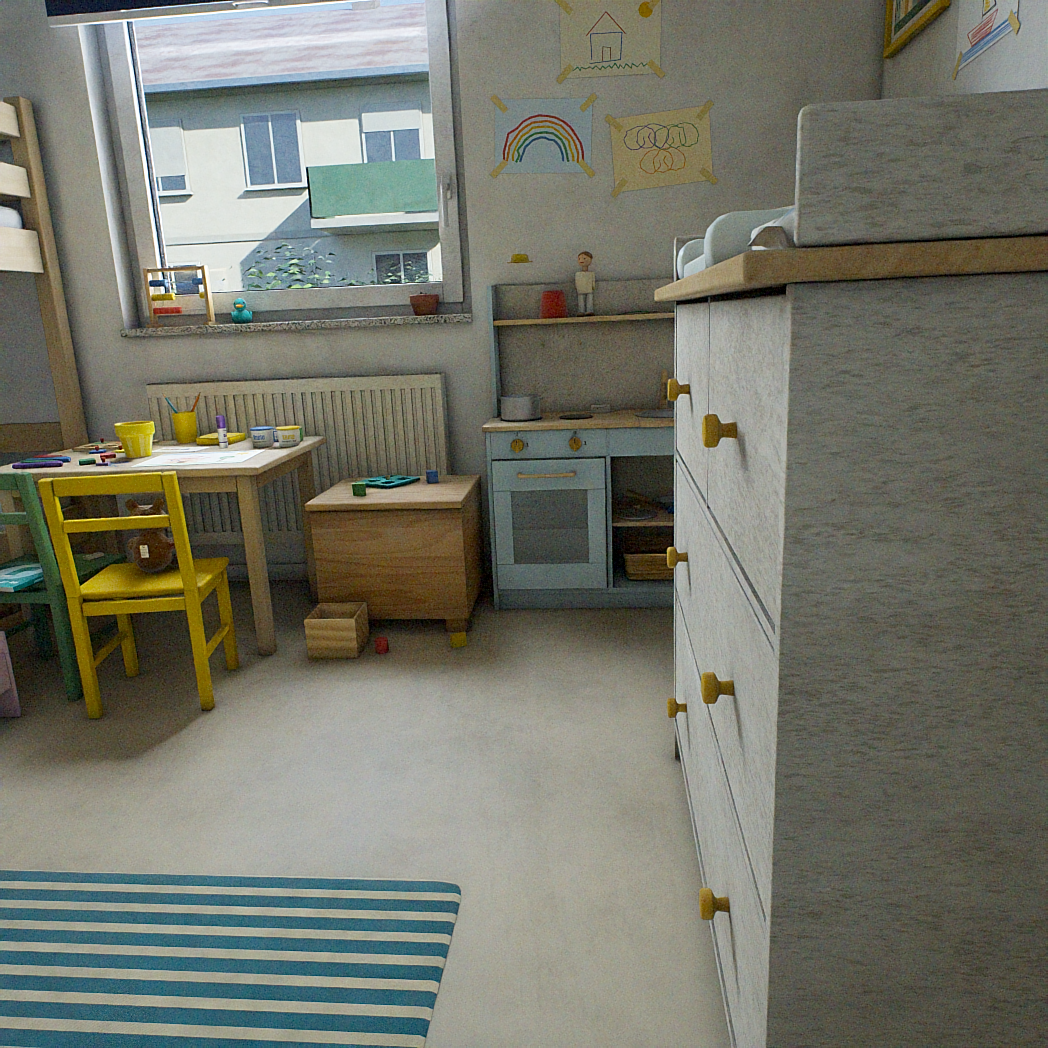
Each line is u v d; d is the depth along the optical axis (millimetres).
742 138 2529
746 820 823
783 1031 724
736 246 994
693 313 1214
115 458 2405
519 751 1758
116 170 2826
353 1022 1088
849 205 548
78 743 1878
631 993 1122
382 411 2742
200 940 1246
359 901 1315
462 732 1850
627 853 1412
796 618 632
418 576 2400
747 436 776
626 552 2783
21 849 1498
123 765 1773
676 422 1532
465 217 2757
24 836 1536
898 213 546
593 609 2580
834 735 652
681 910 1272
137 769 1755
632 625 2434
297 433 2483
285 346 2818
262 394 2767
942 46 2022
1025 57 1631
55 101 2694
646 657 2206
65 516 2821
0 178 2545
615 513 2630
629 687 2034
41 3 2625
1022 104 524
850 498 606
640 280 2629
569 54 2516
